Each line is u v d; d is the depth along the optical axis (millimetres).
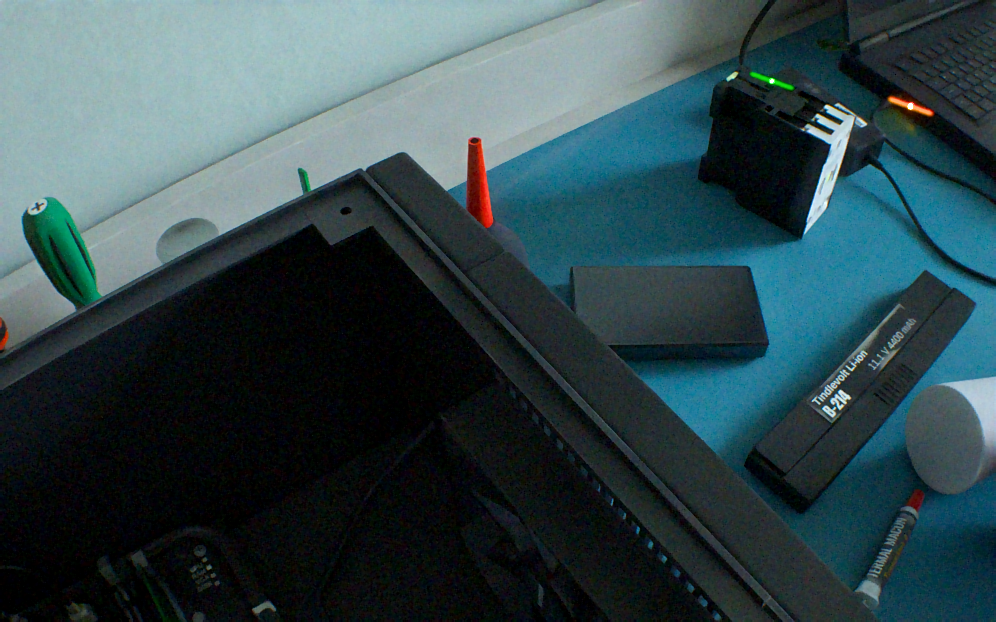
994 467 380
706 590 207
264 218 298
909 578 385
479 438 274
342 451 430
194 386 331
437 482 433
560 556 246
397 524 417
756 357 482
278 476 410
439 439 408
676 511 221
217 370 334
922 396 409
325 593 392
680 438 234
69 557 347
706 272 506
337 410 404
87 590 337
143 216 461
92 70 399
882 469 429
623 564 243
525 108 609
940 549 394
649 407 241
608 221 558
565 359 253
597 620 284
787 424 431
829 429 429
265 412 371
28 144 399
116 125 432
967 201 573
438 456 429
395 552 407
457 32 550
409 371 392
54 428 294
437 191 304
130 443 328
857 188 580
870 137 575
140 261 478
